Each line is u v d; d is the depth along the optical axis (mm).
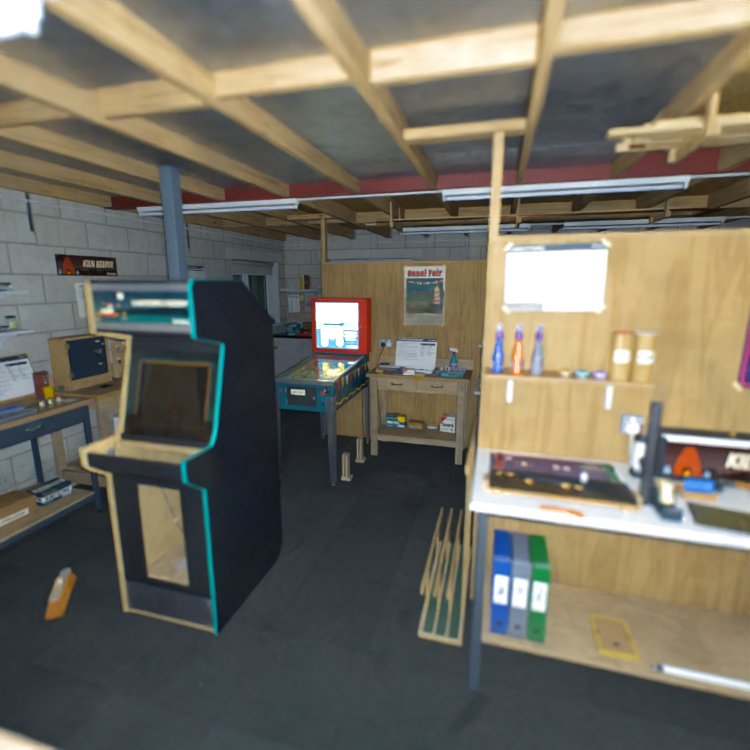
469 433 4651
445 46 1441
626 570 2180
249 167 2939
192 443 2107
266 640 2179
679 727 1756
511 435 2207
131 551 2249
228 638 2192
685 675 1722
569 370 1918
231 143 2429
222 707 1841
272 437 2605
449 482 3889
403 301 4570
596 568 2220
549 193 2997
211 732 1736
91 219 3847
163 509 2548
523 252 2026
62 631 2239
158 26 1321
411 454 4520
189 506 2083
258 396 2423
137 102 1786
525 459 2121
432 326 4538
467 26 1324
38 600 2457
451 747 1679
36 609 2390
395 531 3127
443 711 1819
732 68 1391
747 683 1676
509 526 2303
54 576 2657
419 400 4733
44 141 2212
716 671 1756
